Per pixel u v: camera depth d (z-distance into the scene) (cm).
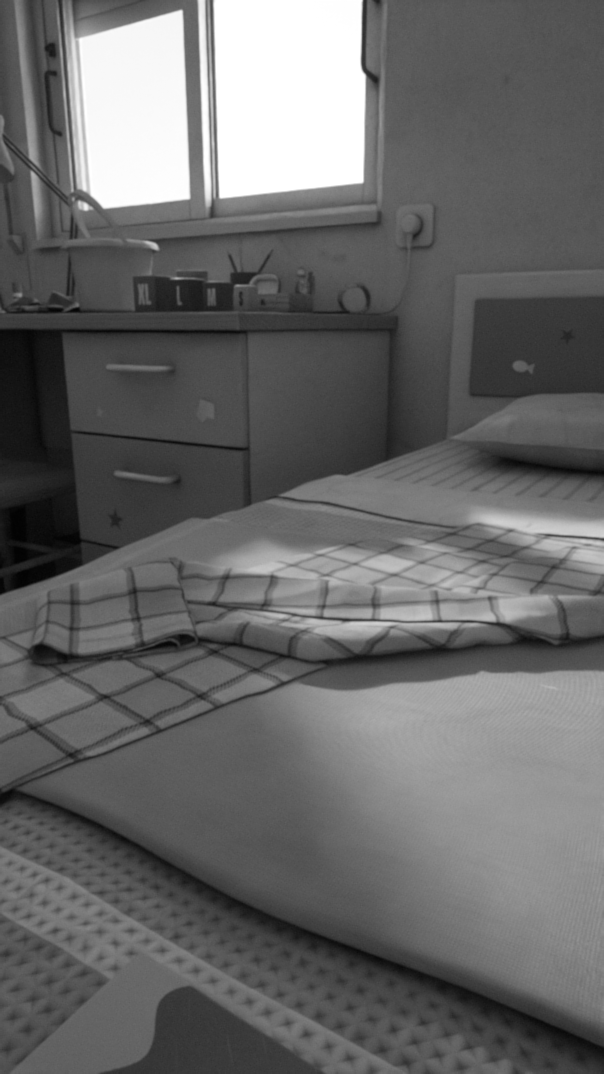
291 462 132.2
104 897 28.2
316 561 66.1
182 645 48.3
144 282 126.2
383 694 42.8
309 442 136.6
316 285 168.5
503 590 58.3
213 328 113.9
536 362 144.1
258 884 28.2
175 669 45.4
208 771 35.4
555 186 137.9
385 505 89.4
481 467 116.3
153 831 31.1
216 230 176.4
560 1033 23.1
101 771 35.3
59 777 34.8
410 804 33.0
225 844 30.3
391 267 158.2
